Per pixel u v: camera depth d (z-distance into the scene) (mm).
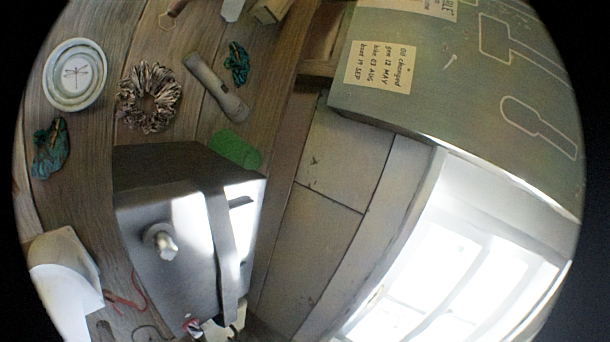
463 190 258
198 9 189
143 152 186
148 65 167
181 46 205
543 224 135
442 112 207
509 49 113
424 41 201
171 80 211
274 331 596
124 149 174
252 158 316
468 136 188
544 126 98
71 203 126
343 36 370
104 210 181
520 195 179
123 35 122
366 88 268
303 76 361
